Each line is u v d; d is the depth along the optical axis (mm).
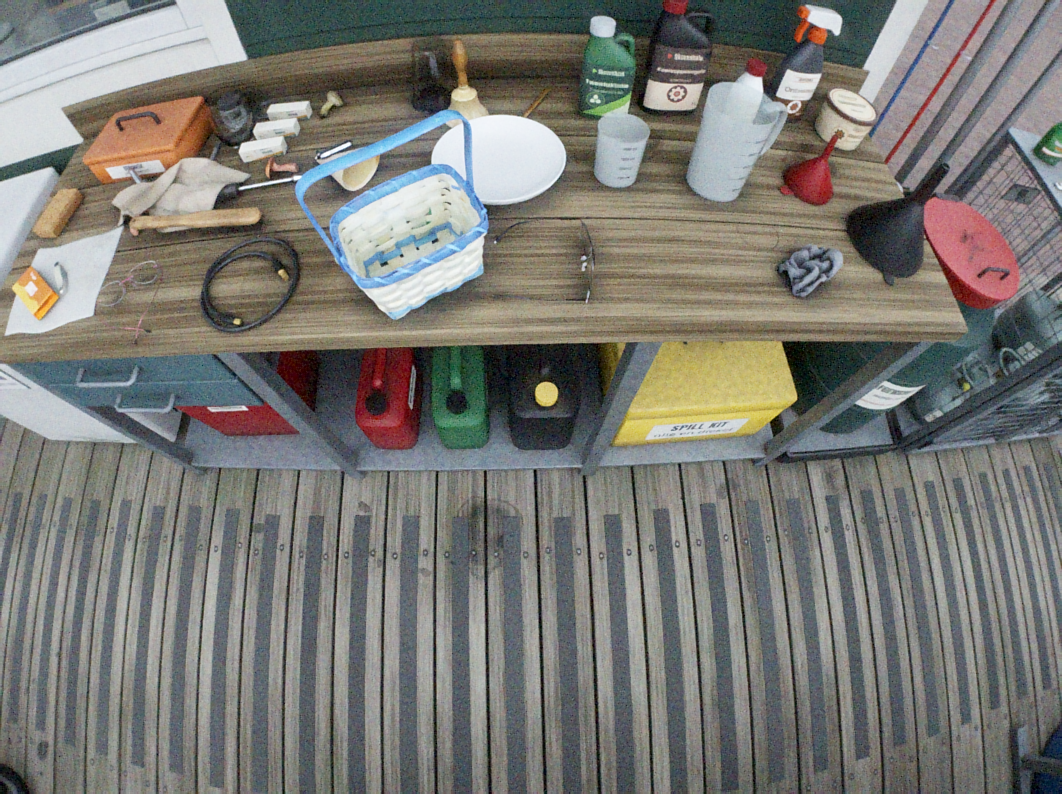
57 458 1438
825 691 1158
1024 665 1115
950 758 1022
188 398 882
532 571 1332
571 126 851
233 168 822
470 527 1384
